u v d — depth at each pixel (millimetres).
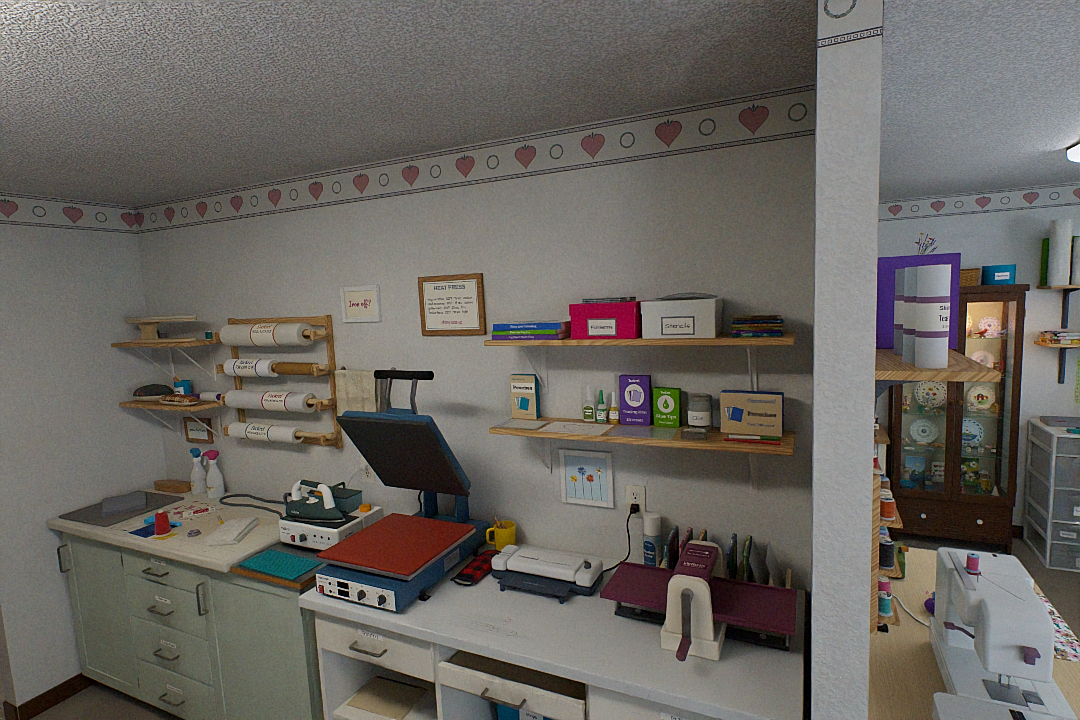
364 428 1914
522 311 2052
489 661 1696
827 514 1096
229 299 2713
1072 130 2252
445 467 1915
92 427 2777
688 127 1733
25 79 1329
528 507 2142
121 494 2896
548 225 1969
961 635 1489
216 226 2690
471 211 2092
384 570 1746
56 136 1757
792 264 1658
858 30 980
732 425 1708
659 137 1773
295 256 2496
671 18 1173
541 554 1903
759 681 1351
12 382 2497
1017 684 1352
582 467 2009
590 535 2045
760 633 1514
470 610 1715
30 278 2552
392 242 2263
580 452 2000
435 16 1121
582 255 1929
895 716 1367
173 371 2955
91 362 2771
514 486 2157
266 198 2527
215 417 2864
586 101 1656
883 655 1591
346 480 2528
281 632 2048
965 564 1481
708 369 1796
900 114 1928
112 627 2545
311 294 2483
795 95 1601
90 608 2608
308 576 1978
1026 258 3693
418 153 2153
